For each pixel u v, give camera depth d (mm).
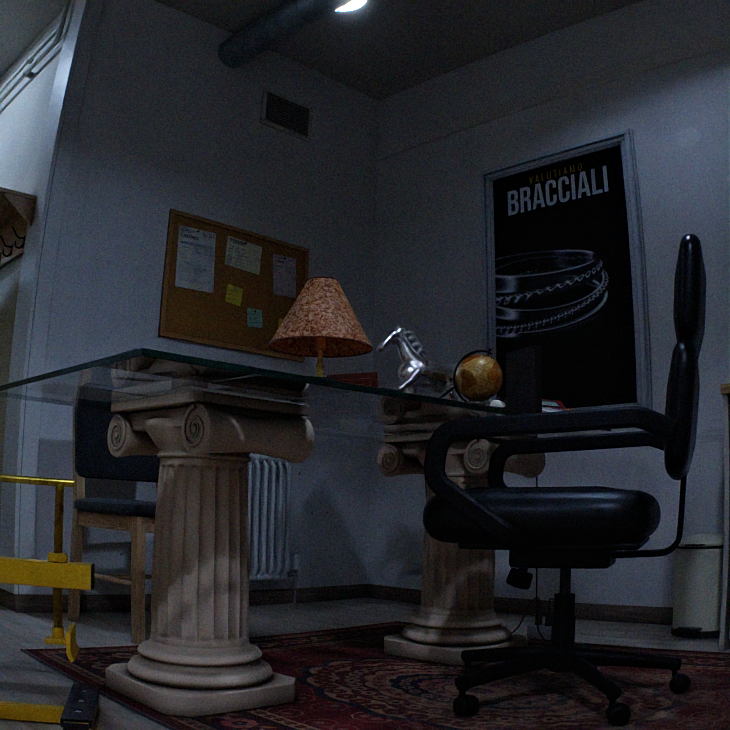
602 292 3451
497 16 3711
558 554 1856
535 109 3844
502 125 3985
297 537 3917
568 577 1908
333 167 4359
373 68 4295
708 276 3098
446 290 4114
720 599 2628
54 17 3636
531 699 1857
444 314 4102
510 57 3999
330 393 1854
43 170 3187
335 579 4064
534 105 3836
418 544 4012
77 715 1372
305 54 4149
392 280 4400
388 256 4447
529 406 2254
